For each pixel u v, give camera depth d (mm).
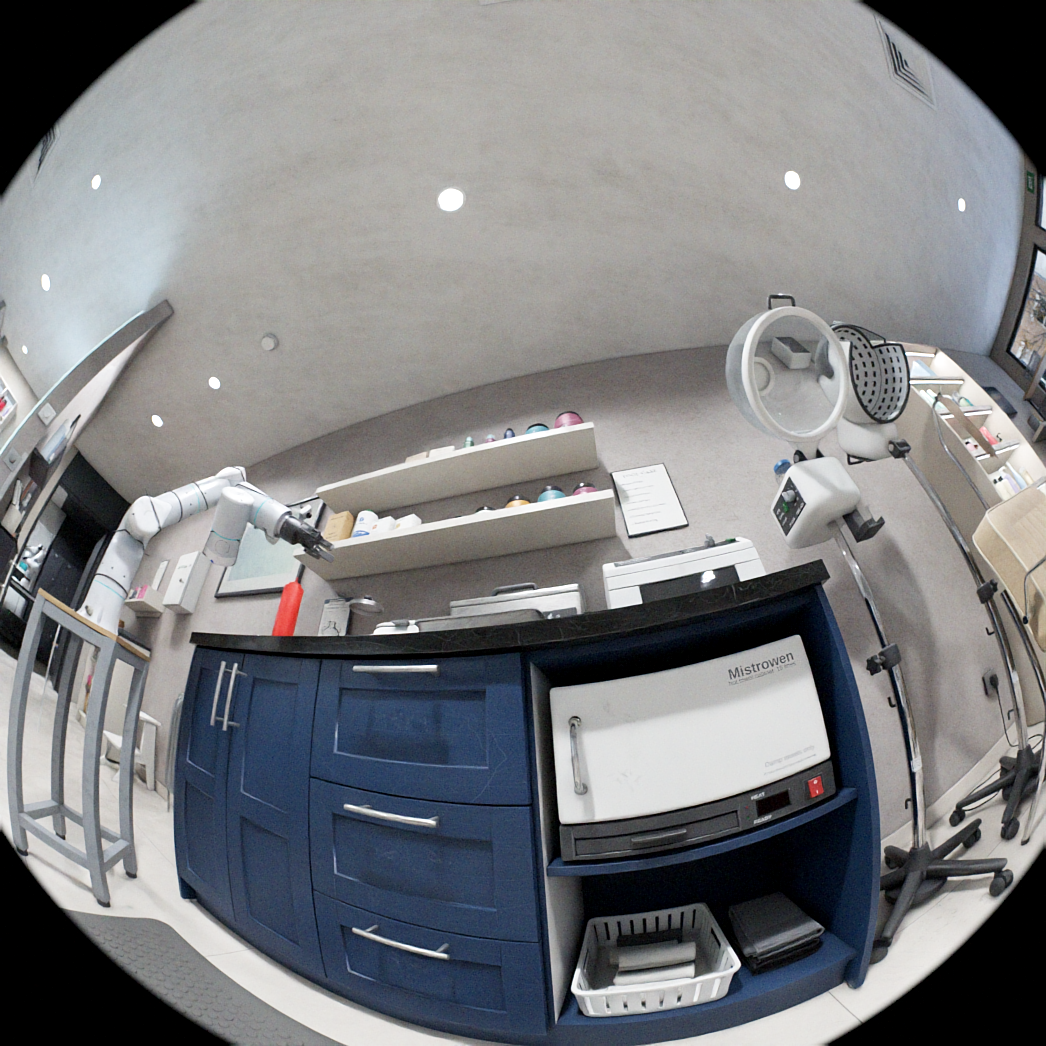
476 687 511
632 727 447
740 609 489
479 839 355
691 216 1202
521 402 1818
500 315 1676
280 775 448
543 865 330
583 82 672
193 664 644
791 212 1052
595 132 893
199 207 775
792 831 400
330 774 443
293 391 1881
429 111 764
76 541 2556
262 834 358
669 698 459
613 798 385
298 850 340
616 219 1258
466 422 1821
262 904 239
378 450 1876
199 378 1620
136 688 485
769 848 463
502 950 219
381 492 1448
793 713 381
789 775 326
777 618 515
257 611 1361
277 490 1951
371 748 475
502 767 424
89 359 664
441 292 1540
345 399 1997
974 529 631
